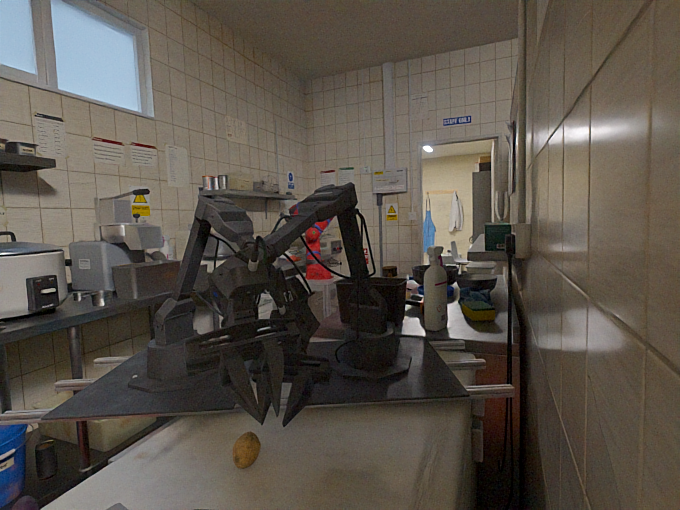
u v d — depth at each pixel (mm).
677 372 193
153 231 1918
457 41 3740
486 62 3841
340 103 4482
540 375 771
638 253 240
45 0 2018
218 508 514
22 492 1434
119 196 1880
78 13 2207
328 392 789
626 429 264
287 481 562
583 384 393
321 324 1372
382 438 663
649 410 225
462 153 7501
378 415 741
